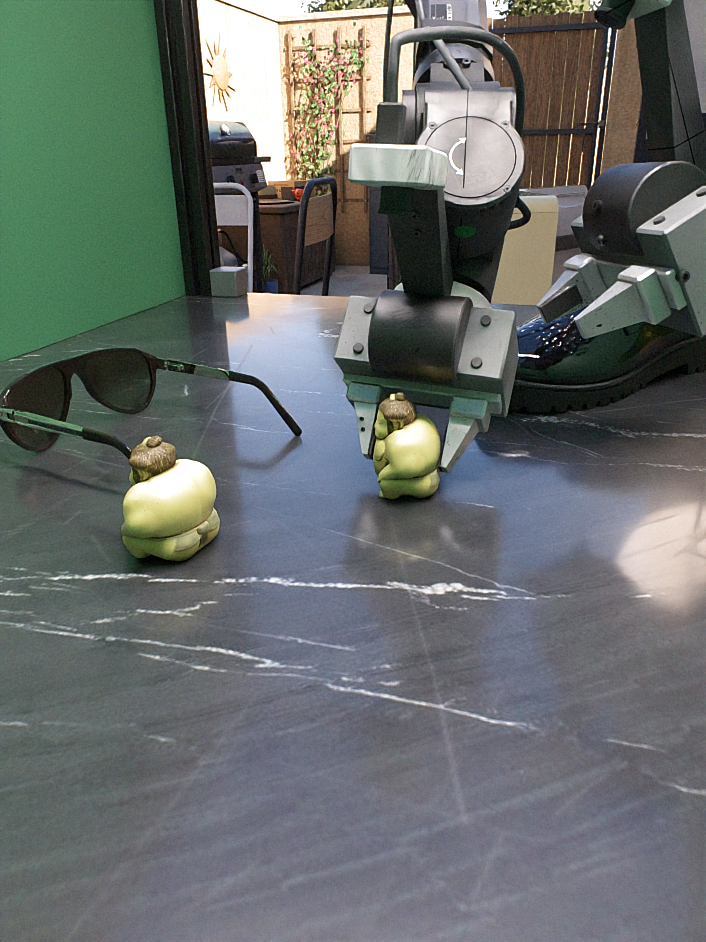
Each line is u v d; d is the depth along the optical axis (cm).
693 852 20.8
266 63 542.3
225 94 487.8
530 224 204.3
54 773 23.9
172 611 32.1
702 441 49.4
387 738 25.0
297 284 199.2
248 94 521.0
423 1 50.5
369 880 20.2
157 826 21.9
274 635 30.4
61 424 43.5
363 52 540.5
